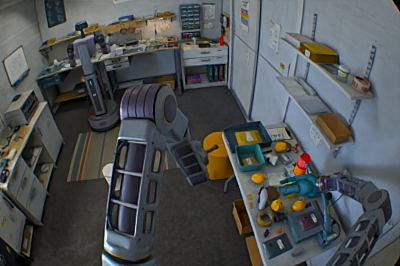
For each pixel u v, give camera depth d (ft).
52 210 6.591
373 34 2.228
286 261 3.242
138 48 10.116
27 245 4.976
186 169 2.612
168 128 1.588
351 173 3.453
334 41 3.365
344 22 2.867
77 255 5.391
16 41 6.776
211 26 11.240
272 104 7.494
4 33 5.591
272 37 6.413
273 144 5.530
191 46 10.996
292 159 5.107
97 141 9.411
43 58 9.878
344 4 2.655
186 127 2.006
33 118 6.806
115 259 1.216
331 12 3.129
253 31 7.559
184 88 12.201
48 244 5.484
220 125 9.913
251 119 9.915
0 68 5.808
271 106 7.606
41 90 9.862
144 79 12.595
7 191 4.462
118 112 10.051
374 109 2.664
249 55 8.530
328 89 3.975
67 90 12.146
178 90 12.306
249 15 7.527
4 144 5.718
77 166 8.287
